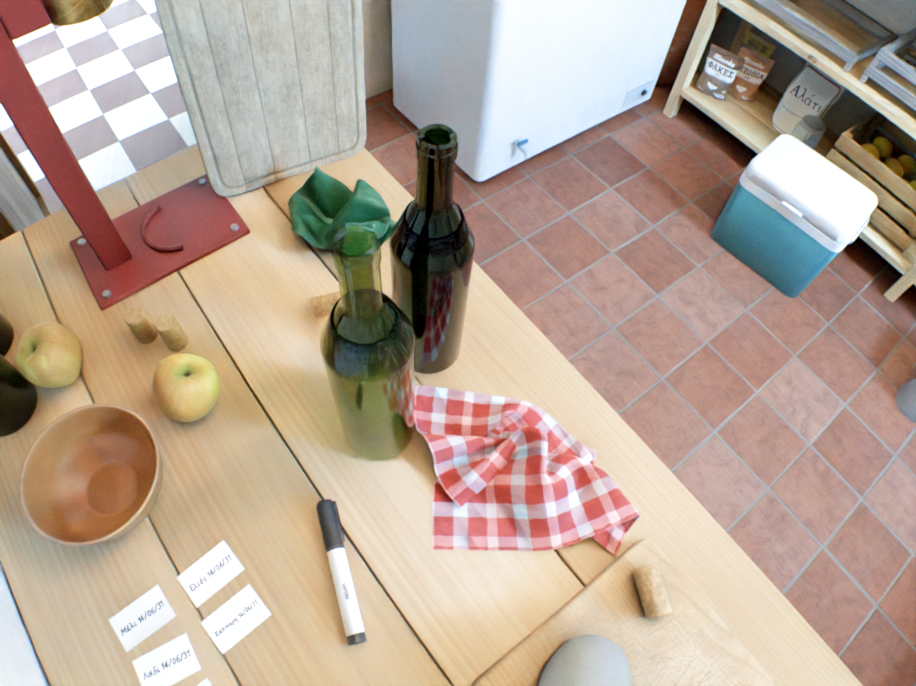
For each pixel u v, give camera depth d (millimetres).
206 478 587
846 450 1600
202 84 621
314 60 671
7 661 443
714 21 1923
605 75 1949
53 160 549
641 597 516
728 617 545
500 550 568
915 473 1574
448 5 1581
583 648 474
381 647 519
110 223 650
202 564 544
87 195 604
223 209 755
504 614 540
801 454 1590
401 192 795
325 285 713
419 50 1817
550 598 549
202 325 676
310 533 567
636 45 1925
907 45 1677
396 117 2181
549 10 1541
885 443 1618
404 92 2033
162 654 501
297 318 687
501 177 2048
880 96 1606
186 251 718
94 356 647
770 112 2132
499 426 632
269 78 659
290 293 704
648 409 1633
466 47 1620
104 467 579
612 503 576
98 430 576
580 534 571
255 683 496
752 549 1450
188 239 727
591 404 653
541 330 1742
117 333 664
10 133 2069
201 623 517
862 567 1434
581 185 2053
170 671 495
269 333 675
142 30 2424
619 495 576
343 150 807
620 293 1828
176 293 696
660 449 1575
